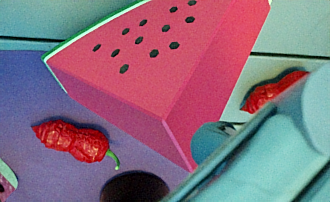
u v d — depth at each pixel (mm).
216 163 55
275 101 62
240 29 234
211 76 201
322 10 332
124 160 394
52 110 356
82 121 365
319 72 54
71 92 283
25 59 328
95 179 403
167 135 172
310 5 328
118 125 235
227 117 380
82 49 269
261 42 342
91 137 348
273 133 54
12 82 338
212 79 202
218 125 108
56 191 405
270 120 56
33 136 369
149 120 178
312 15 333
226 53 217
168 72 194
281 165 50
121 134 377
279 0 324
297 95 54
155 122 173
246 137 57
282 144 52
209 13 229
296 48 348
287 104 56
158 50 218
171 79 187
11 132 364
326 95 53
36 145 374
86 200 417
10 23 312
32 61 329
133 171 403
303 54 352
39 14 310
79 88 252
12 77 335
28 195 406
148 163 399
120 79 210
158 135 183
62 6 309
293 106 54
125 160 394
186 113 180
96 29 290
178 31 227
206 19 224
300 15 332
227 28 220
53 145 342
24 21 312
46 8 308
